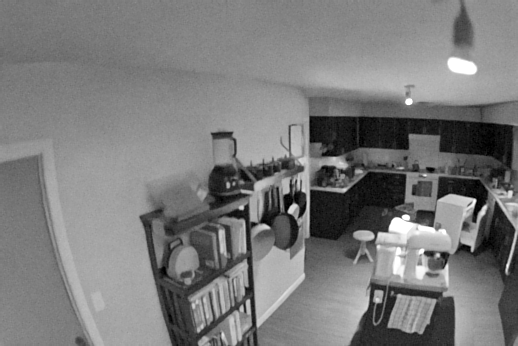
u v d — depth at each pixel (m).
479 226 3.606
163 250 1.703
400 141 6.377
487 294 2.707
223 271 1.788
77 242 1.175
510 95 2.319
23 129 0.897
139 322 1.500
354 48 1.281
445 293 2.975
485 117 4.766
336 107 4.995
